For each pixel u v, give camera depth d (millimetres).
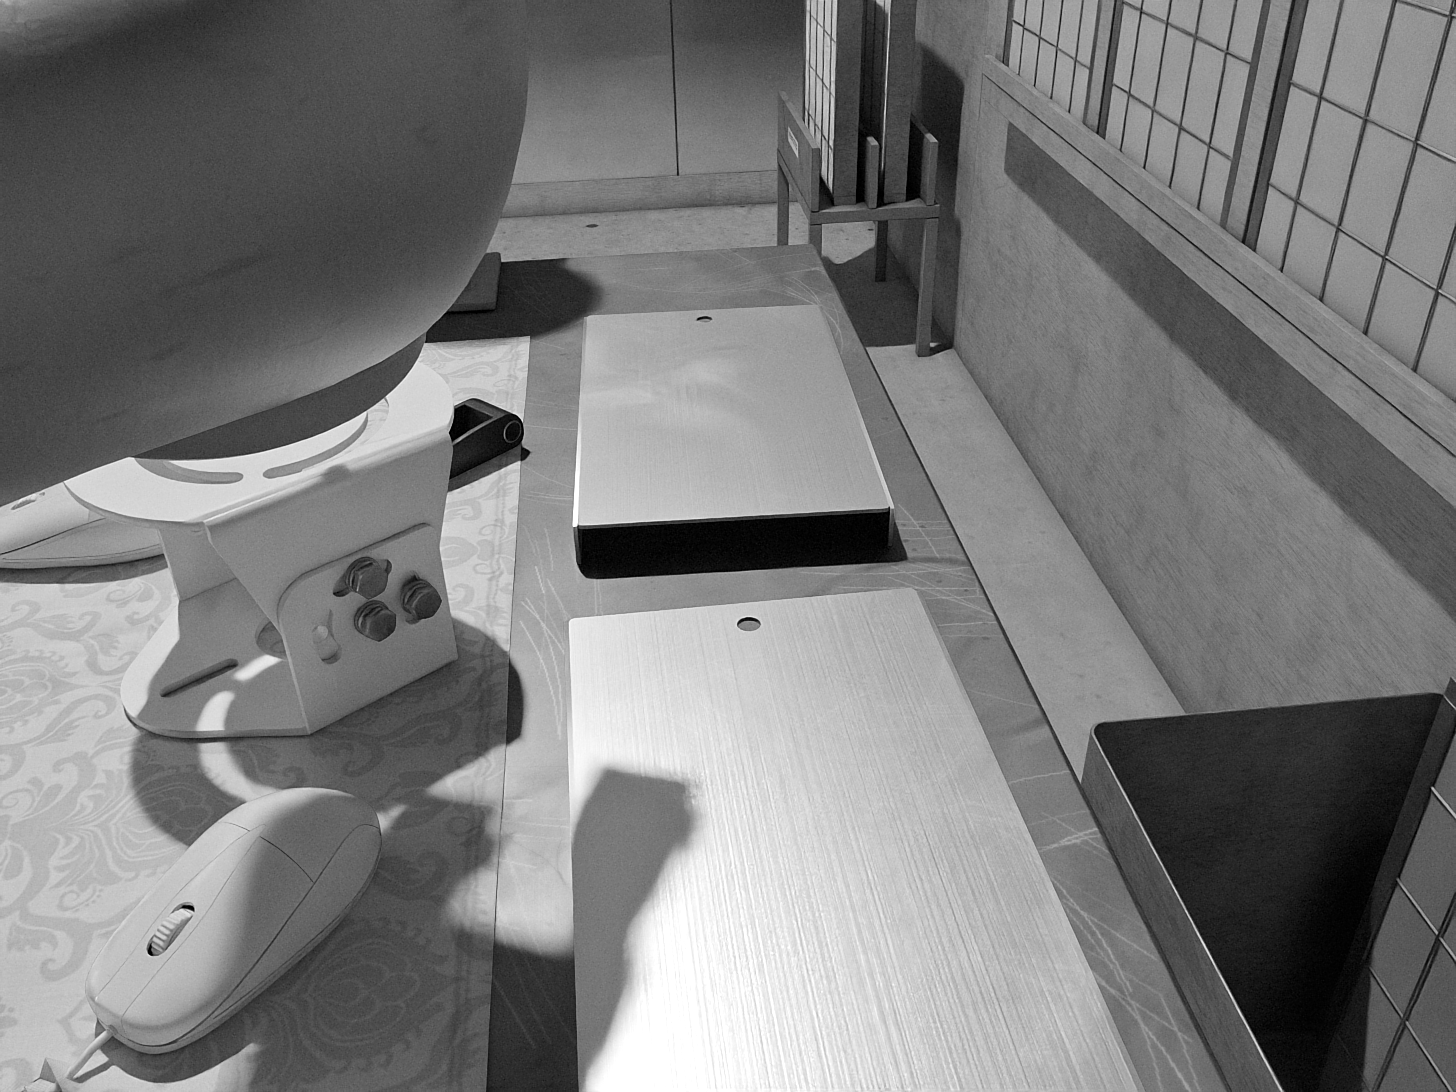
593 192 3486
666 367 581
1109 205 1667
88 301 92
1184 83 1468
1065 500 2088
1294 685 1407
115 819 368
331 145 103
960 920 309
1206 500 1585
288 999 314
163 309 97
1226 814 1066
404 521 390
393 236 114
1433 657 1159
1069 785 373
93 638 443
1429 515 1149
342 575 382
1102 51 1680
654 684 388
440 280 127
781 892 318
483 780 379
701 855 329
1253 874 1111
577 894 319
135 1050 302
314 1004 313
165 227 95
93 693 417
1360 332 1149
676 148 3453
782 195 2893
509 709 407
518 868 350
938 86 2659
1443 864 962
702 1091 272
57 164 89
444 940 329
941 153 2675
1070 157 1791
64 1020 310
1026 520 2113
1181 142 1487
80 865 353
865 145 2468
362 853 335
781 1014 287
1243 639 1517
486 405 550
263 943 308
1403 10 1066
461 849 356
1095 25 1703
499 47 119
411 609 393
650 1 3242
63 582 473
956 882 319
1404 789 1070
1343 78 1158
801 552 481
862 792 347
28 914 339
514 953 326
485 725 400
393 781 379
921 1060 277
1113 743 1007
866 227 3364
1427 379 1071
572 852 331
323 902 321
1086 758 999
